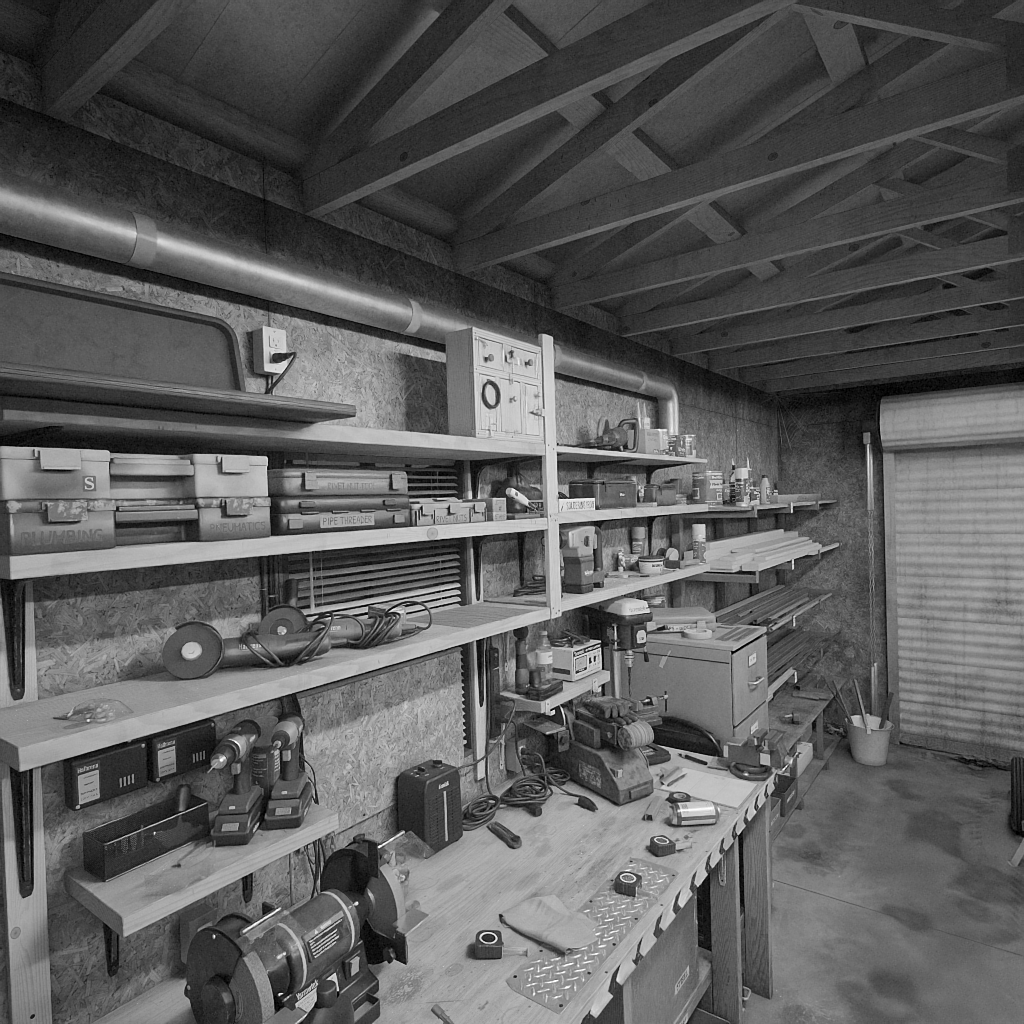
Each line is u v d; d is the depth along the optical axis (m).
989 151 1.886
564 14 1.630
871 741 4.574
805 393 5.335
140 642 1.453
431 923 1.655
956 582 4.741
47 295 1.307
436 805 1.973
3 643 1.240
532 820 2.172
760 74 2.023
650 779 2.316
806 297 2.754
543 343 2.185
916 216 1.996
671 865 1.881
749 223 2.896
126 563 1.146
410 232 2.131
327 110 1.708
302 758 1.671
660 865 1.880
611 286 2.613
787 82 2.092
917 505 4.874
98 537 1.103
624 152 2.136
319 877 1.818
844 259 3.242
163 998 1.428
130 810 1.432
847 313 3.213
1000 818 3.812
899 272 2.553
